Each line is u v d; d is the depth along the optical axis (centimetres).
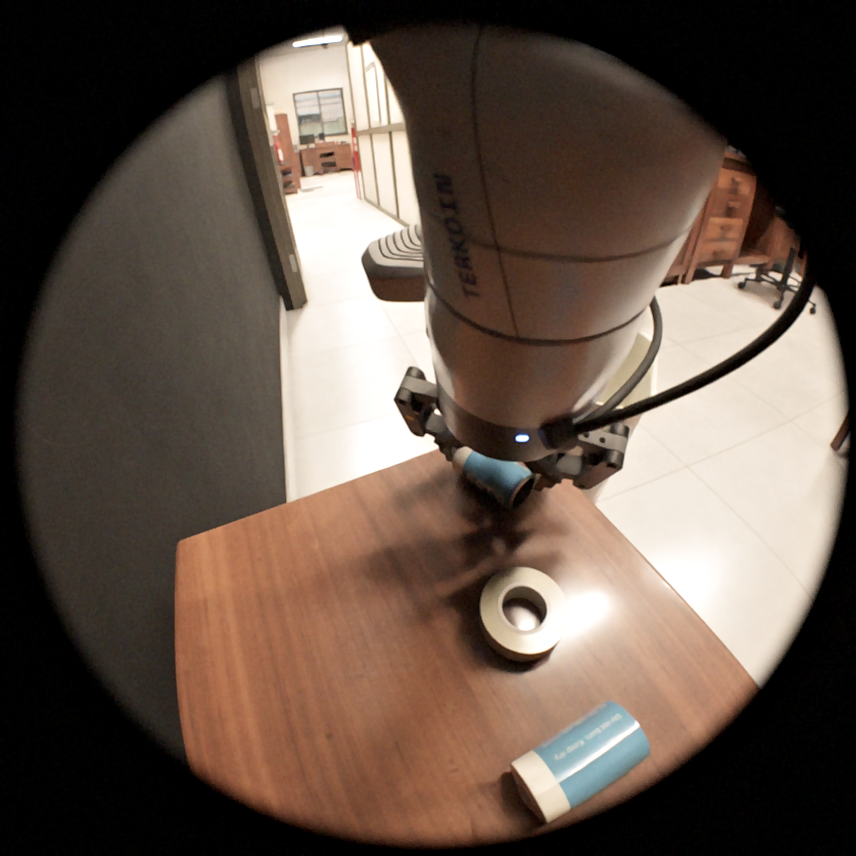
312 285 244.4
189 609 23.1
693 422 121.3
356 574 24.8
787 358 150.7
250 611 23.0
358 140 469.3
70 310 25.7
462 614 22.4
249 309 107.5
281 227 183.7
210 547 26.8
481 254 7.3
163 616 29.3
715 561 83.0
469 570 24.6
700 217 186.8
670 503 97.2
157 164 49.5
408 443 121.4
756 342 9.0
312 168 961.1
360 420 131.9
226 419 62.7
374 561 25.5
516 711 18.2
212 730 17.5
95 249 30.5
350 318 198.9
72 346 25.6
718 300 200.1
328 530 27.6
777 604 72.2
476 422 14.4
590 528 26.4
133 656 23.4
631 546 25.1
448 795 15.4
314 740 17.4
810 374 140.6
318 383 151.9
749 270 245.0
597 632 20.9
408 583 24.1
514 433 14.0
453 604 22.9
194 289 60.4
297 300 211.1
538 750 14.9
